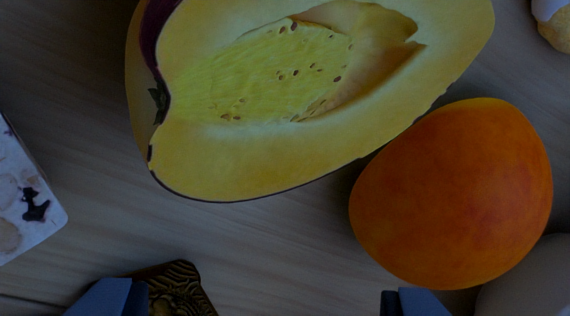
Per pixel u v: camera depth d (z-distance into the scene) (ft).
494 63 1.128
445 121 1.069
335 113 0.861
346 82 0.862
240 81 0.778
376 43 0.860
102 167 0.939
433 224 1.056
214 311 1.037
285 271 1.192
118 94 0.891
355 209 1.103
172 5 0.702
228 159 0.830
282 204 1.106
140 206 0.998
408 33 0.854
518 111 1.130
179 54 0.732
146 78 0.759
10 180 0.832
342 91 0.863
